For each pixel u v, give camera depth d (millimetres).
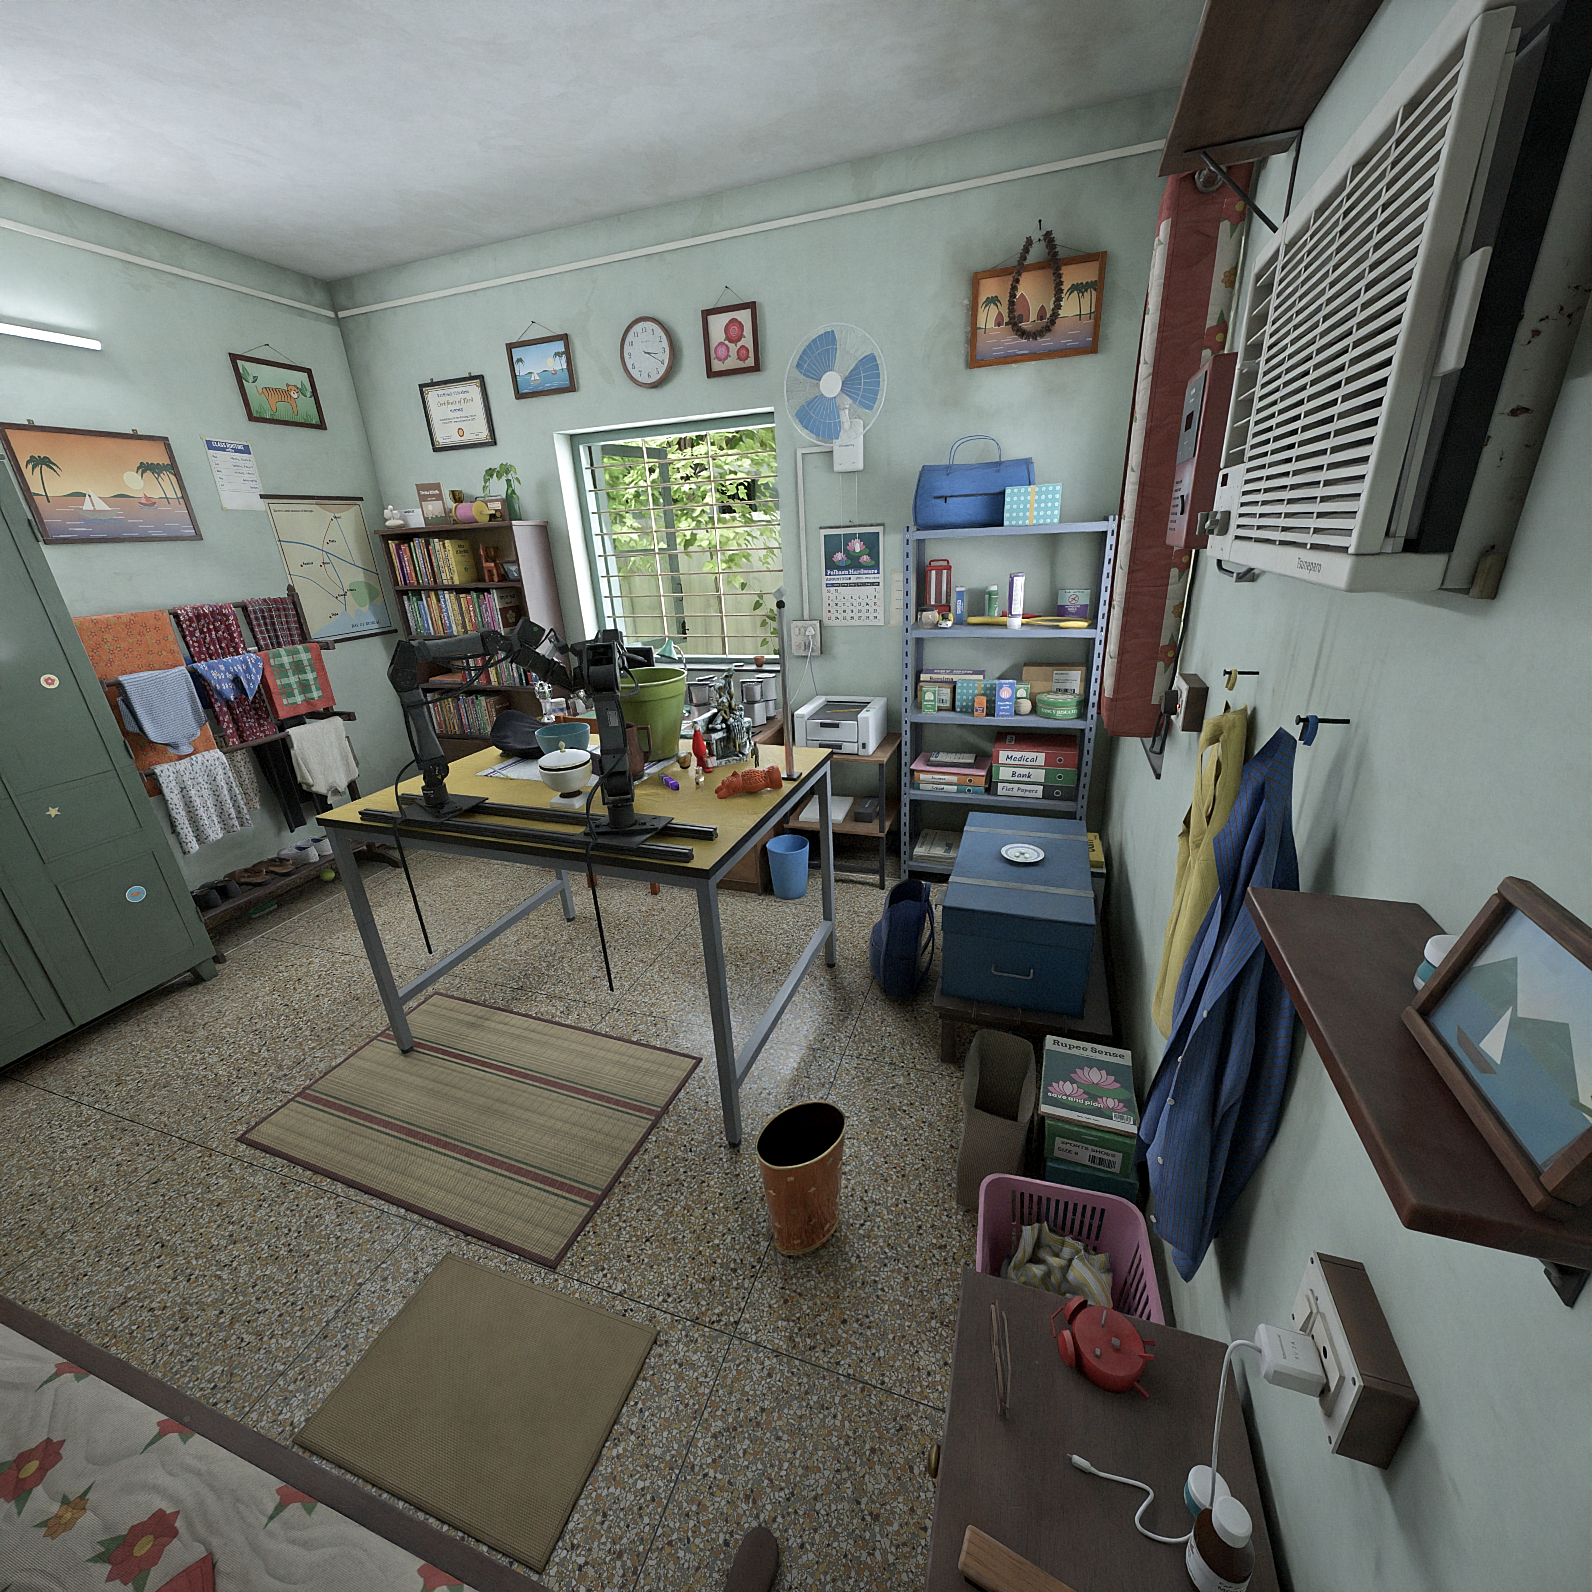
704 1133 2011
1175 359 1485
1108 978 2480
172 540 3017
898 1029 2385
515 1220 1779
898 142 2557
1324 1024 463
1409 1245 569
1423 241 483
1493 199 479
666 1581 1152
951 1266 1616
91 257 2710
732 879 3336
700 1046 2355
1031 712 2991
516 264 3230
